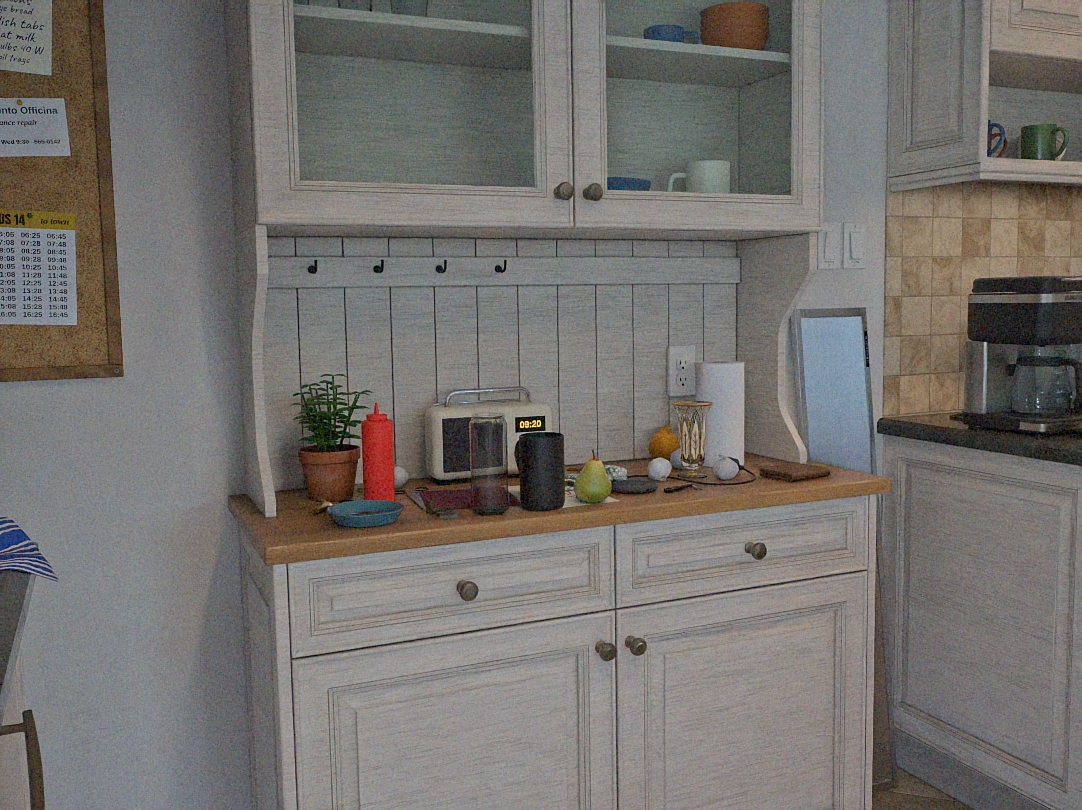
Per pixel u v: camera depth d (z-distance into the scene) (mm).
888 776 2506
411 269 2043
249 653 1939
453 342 2108
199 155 1892
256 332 1775
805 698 2006
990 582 2316
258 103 1643
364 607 1631
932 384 2656
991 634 2321
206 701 1977
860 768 2081
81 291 1821
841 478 2024
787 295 2207
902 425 2518
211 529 1955
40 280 1792
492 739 1737
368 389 2043
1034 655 2215
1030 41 2313
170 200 1878
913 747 2566
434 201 1774
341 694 1627
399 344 2062
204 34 1879
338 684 1618
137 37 1833
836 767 2058
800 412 2438
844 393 2491
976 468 2335
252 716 1951
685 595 1869
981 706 2360
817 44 2075
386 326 2048
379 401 2055
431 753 1693
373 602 1631
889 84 2520
